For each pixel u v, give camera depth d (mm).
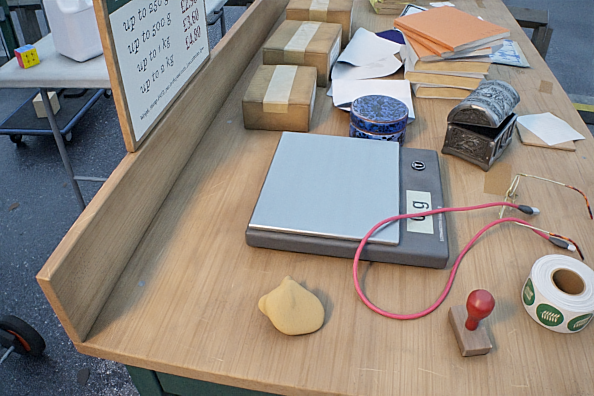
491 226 604
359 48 1125
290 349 494
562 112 898
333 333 509
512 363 469
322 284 564
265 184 650
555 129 833
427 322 516
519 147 794
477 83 899
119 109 553
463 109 711
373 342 498
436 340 497
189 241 625
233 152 789
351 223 585
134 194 592
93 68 1348
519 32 1277
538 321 505
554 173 733
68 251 458
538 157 770
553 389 441
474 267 579
